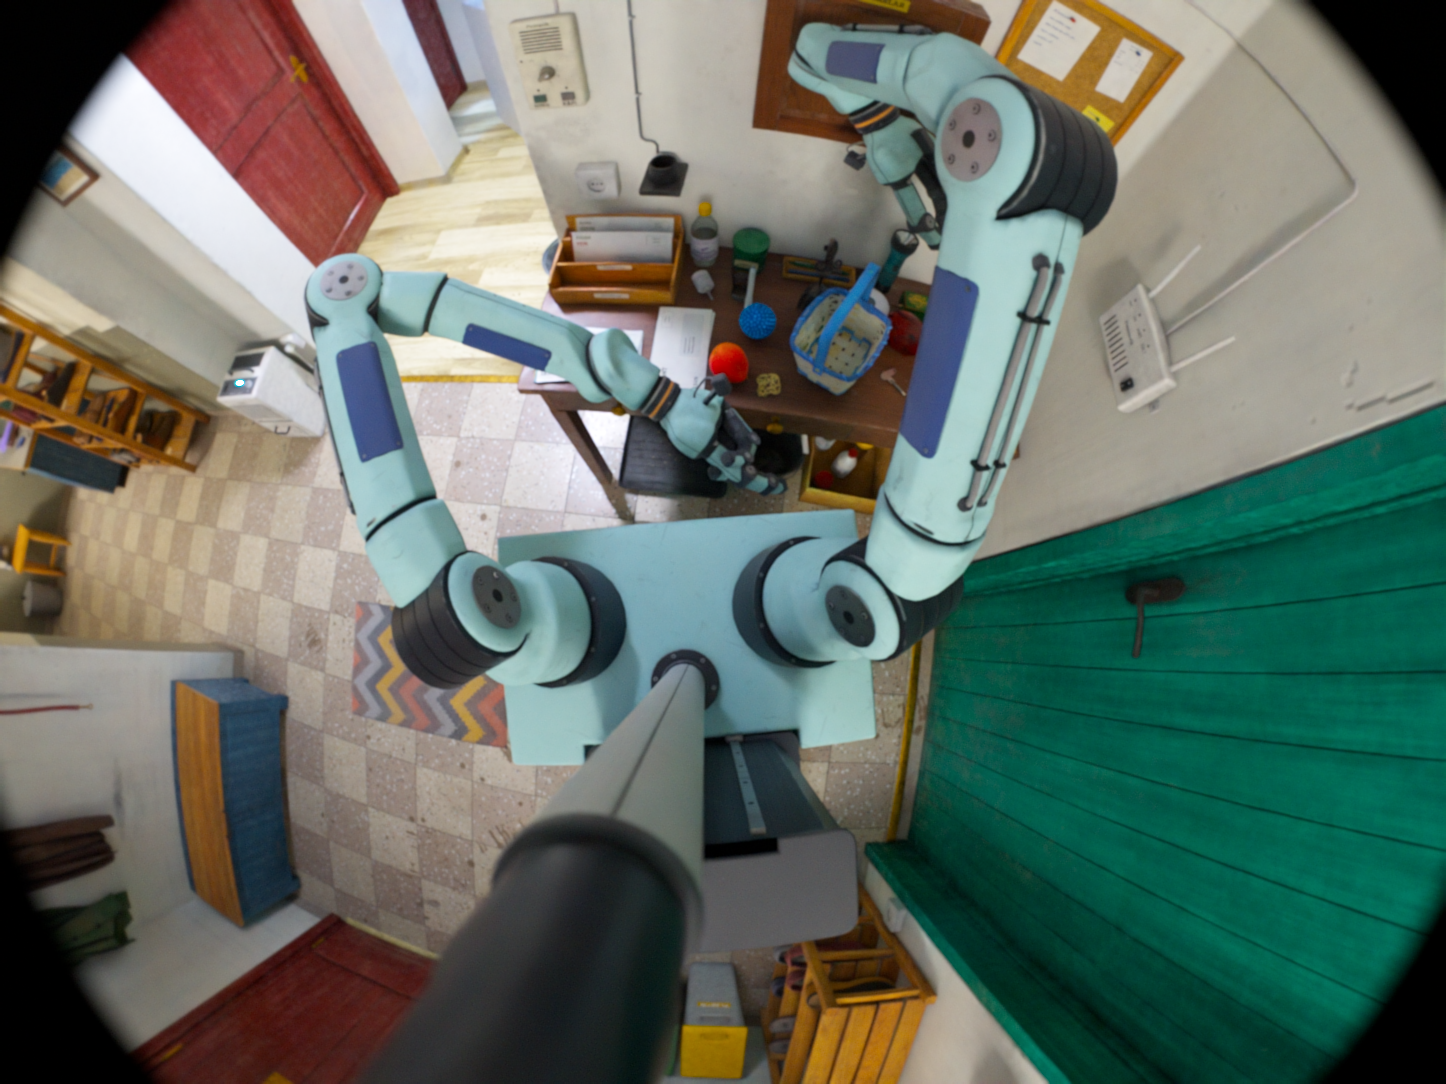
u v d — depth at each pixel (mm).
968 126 203
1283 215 267
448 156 1839
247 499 1610
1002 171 198
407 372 1749
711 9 440
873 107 404
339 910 1355
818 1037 820
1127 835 637
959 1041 680
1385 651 237
